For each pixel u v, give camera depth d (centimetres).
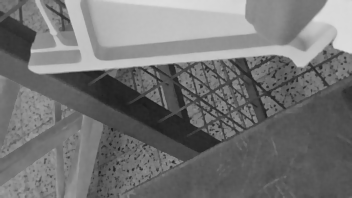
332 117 40.0
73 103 60.9
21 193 187.5
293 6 9.6
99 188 167.0
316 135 40.2
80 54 15.2
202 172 44.9
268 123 43.0
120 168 165.0
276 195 40.2
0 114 134.3
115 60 14.9
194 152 80.1
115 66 15.1
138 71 176.6
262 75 147.7
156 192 46.9
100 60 14.9
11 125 205.9
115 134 171.8
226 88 153.1
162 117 75.2
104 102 62.7
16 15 234.2
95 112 63.7
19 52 52.6
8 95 136.5
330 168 38.6
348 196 37.1
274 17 9.9
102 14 13.9
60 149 165.5
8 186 193.1
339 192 37.6
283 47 14.0
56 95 58.8
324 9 12.3
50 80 56.2
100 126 170.2
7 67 52.6
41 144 147.3
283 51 14.1
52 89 57.6
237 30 14.3
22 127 201.4
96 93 62.1
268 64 147.9
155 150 159.7
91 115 64.1
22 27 56.4
